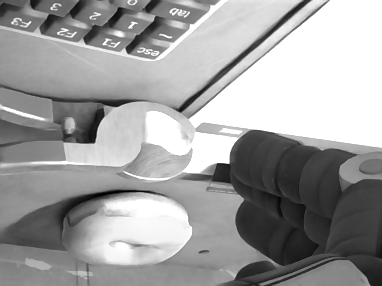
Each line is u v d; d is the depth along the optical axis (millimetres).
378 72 679
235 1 591
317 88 692
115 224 819
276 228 262
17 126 714
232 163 238
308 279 176
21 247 943
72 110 671
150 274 1017
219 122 726
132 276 1004
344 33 627
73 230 834
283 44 633
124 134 674
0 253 928
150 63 649
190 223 926
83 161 651
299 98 703
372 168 211
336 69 669
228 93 686
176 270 1038
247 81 673
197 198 871
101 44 569
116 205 825
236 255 1024
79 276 969
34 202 846
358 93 704
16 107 644
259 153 232
